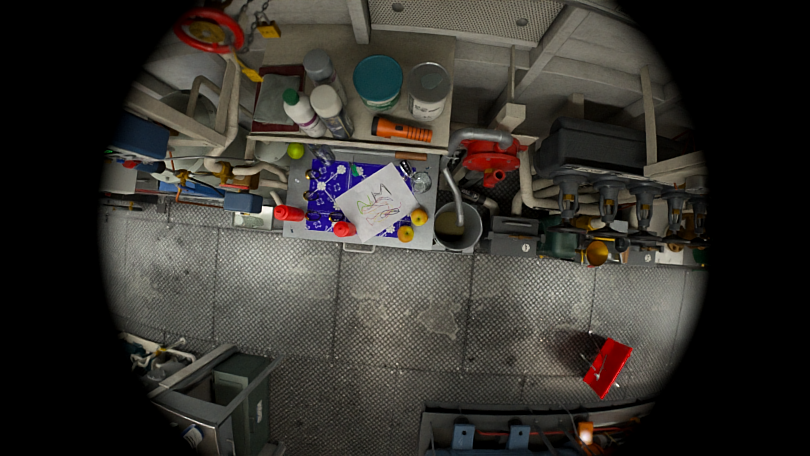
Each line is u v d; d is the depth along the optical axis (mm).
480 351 1950
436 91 648
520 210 1616
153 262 1968
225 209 1001
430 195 1094
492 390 1943
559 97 1065
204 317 1958
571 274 1961
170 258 1969
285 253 1968
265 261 1967
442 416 1791
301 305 1960
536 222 1536
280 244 1970
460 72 988
